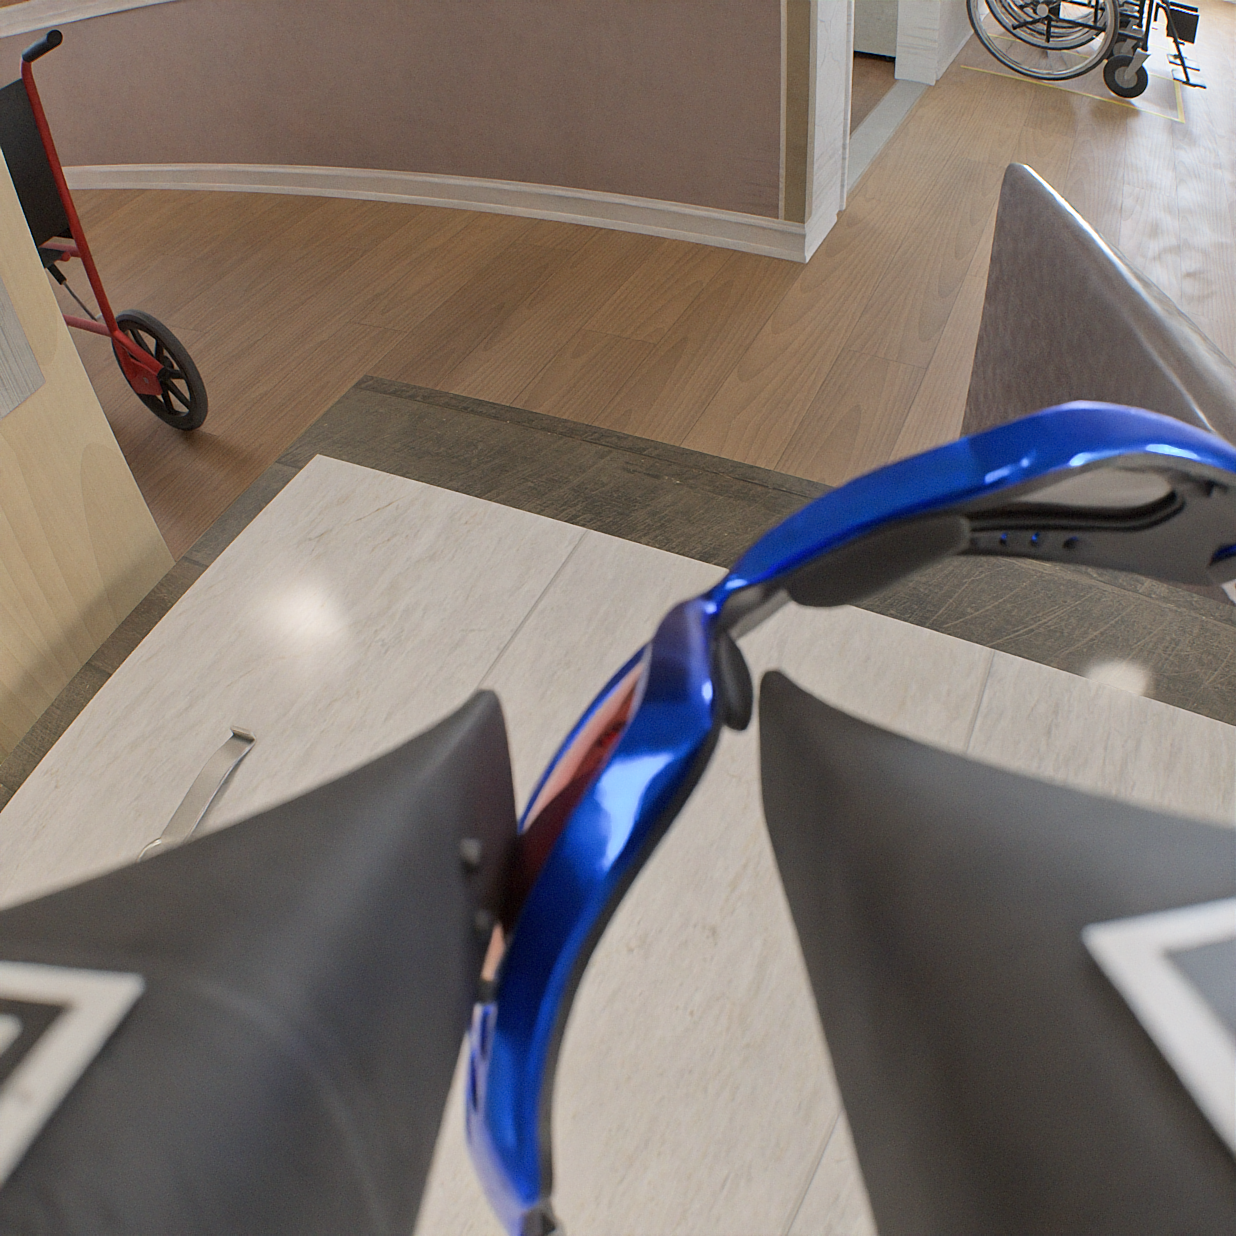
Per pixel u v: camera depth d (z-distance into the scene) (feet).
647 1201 0.981
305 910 0.167
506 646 1.534
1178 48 9.462
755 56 6.245
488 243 7.842
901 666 1.455
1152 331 2.377
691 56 6.453
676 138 7.026
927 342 6.486
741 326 6.714
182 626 1.612
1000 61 10.667
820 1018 0.220
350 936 0.170
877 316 6.730
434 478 1.825
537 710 1.449
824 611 1.538
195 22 7.906
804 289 7.020
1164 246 7.494
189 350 7.157
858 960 0.173
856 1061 0.171
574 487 1.778
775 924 1.201
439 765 0.255
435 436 1.911
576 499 1.756
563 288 7.225
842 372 6.284
